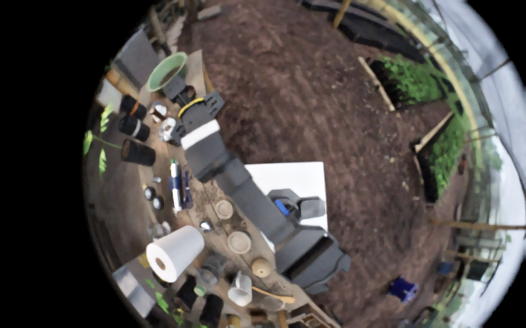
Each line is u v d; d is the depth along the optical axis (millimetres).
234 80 1052
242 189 168
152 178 313
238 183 163
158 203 311
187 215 385
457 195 2615
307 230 180
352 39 1629
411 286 1150
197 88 425
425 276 1836
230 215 413
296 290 484
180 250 237
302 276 165
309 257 184
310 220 635
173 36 666
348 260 196
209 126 155
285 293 467
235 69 1060
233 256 427
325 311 991
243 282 372
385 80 1570
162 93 332
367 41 1680
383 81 1619
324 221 656
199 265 368
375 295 1337
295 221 403
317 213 593
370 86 1594
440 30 1812
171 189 329
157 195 337
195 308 632
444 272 1845
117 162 452
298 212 457
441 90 2763
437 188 1676
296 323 484
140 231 563
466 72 2772
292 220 417
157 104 300
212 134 156
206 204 419
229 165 163
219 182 157
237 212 456
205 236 401
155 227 262
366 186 1379
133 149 195
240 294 362
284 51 1250
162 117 306
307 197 632
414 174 1666
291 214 441
